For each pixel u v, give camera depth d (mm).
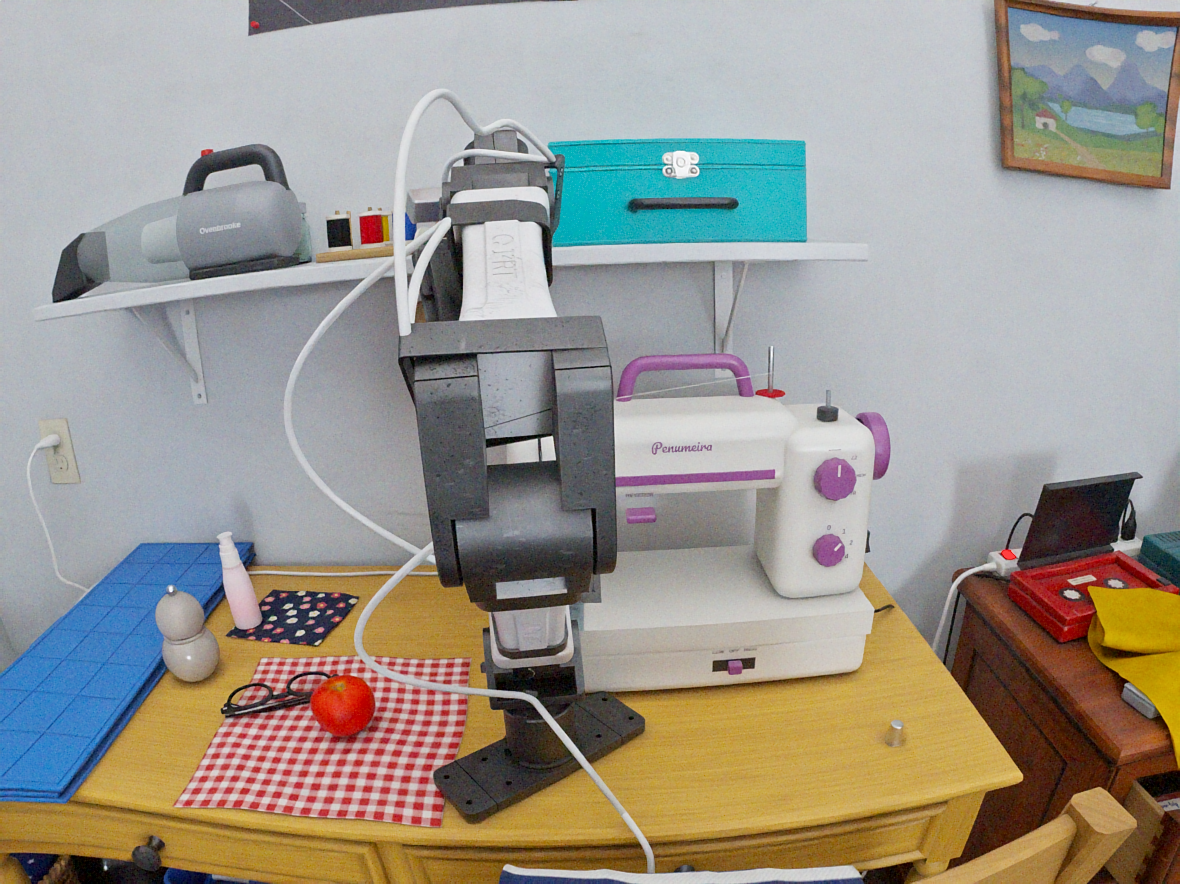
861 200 895
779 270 923
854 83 847
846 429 658
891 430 993
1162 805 700
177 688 696
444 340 324
